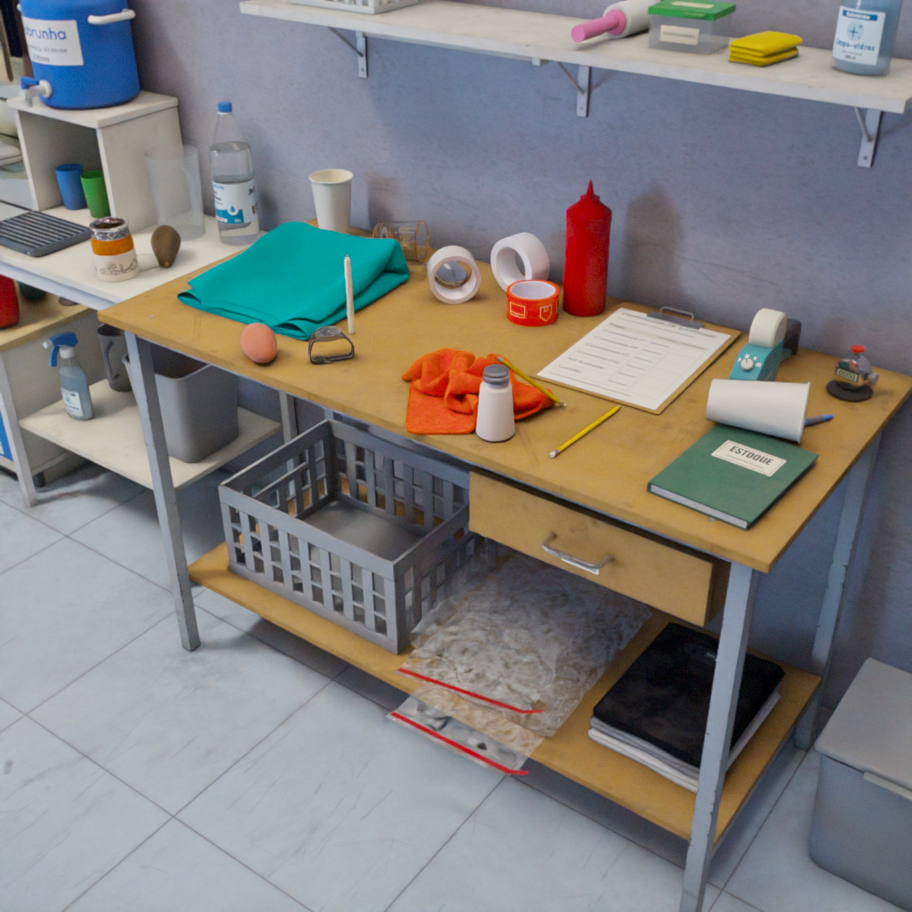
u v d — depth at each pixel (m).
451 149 2.185
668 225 1.976
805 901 1.942
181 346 1.955
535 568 2.413
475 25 1.858
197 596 2.660
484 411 1.641
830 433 1.675
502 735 2.006
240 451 2.736
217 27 2.413
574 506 1.610
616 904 1.941
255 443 2.772
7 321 2.848
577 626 2.066
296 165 2.453
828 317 1.873
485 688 2.107
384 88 2.217
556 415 1.728
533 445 1.654
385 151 2.286
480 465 1.691
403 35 1.865
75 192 2.704
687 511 1.508
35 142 2.655
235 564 2.391
